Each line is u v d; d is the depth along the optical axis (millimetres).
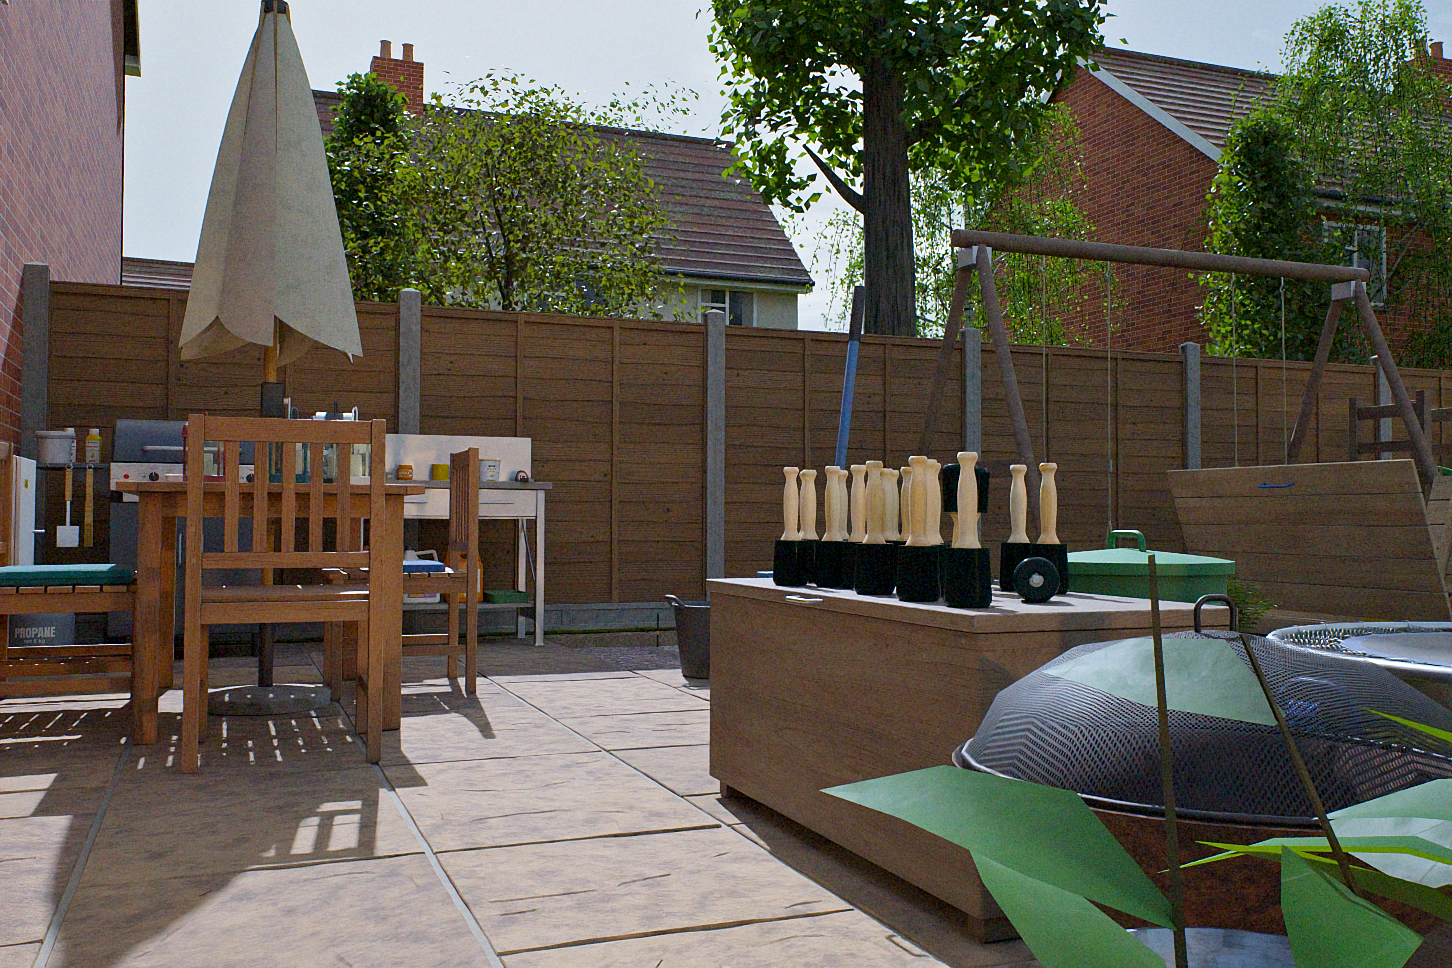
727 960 1871
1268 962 1152
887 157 11183
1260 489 5011
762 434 7717
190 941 1954
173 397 6499
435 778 3151
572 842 2536
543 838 2567
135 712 3595
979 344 8251
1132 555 2753
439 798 2927
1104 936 331
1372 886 364
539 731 3843
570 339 7293
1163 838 1218
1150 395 8800
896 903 2139
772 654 2652
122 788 3027
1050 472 2478
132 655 4255
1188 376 8870
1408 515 4430
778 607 2627
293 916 2072
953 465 2576
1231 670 361
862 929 2009
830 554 2655
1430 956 1700
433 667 5483
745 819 2734
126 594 3725
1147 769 1254
